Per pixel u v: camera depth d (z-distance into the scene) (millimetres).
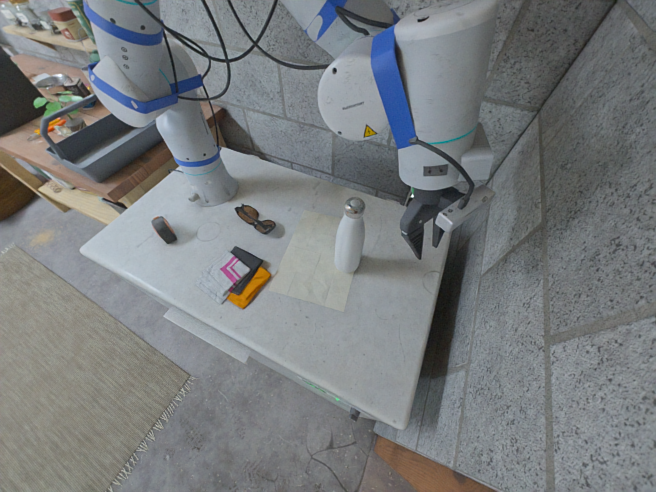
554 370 302
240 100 1082
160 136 979
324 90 303
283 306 642
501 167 795
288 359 572
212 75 1045
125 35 407
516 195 604
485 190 362
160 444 1141
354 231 538
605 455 215
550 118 578
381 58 261
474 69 247
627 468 196
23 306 1507
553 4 521
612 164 336
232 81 1025
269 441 1148
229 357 1351
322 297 656
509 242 548
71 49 1311
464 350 563
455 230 1079
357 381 546
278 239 762
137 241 758
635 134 317
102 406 1219
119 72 460
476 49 235
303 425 1182
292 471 1089
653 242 245
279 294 661
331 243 753
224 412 1211
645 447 191
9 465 1090
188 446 1138
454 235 1063
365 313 632
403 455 754
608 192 325
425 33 231
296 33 782
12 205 1903
